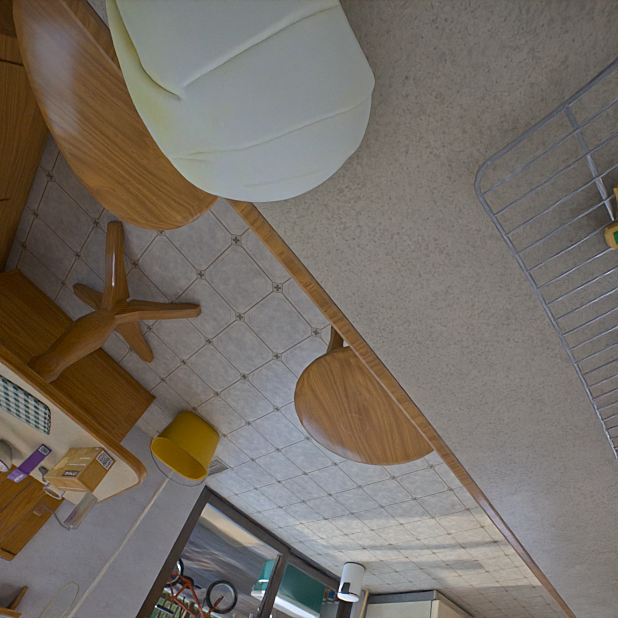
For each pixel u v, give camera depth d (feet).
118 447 2.856
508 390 0.927
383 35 0.511
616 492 1.101
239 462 6.909
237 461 6.901
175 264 4.320
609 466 1.029
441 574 8.563
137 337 4.966
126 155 1.595
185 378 5.664
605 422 0.923
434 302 0.815
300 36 0.329
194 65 0.327
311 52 0.341
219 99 0.350
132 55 0.354
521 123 0.550
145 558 6.033
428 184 0.654
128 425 5.476
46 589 4.703
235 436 6.375
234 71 0.332
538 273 0.715
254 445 6.425
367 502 6.891
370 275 0.805
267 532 8.774
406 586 9.503
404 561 8.389
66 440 2.918
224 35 0.312
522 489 1.179
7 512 4.654
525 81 0.512
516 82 0.515
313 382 2.323
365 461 2.737
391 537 7.666
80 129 1.542
